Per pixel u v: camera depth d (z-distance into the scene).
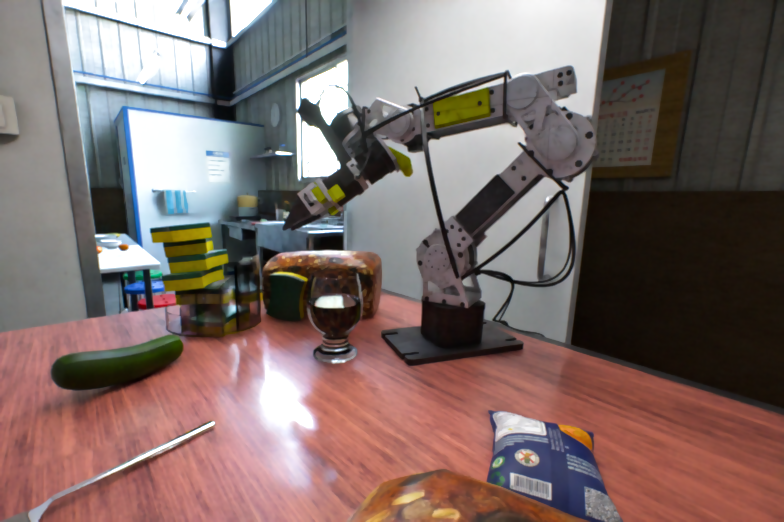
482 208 0.531
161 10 5.355
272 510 0.286
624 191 1.821
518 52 0.947
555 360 0.565
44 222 0.958
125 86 5.154
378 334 0.662
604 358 0.581
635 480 0.323
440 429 0.392
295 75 4.481
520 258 1.011
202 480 0.315
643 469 0.336
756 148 1.543
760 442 0.378
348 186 0.631
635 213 1.794
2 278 0.926
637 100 1.832
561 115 0.459
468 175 1.105
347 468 0.333
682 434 0.388
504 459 0.285
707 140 1.666
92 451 0.347
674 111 1.726
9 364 0.518
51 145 0.943
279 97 4.869
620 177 1.927
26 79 0.897
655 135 1.792
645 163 1.835
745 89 1.557
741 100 1.570
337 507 0.290
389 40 1.280
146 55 5.327
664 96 1.749
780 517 0.287
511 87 0.481
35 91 0.910
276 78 4.661
